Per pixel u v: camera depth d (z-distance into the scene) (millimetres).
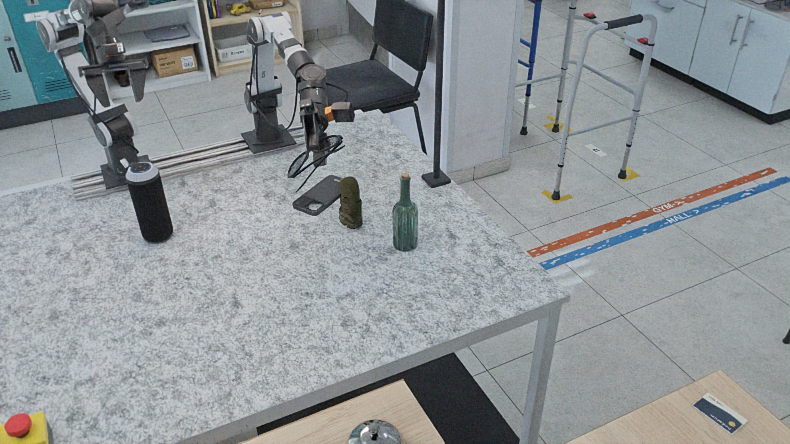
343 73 3222
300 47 1608
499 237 1656
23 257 1615
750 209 3149
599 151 3585
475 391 2024
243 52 4435
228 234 1679
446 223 1705
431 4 2968
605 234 3009
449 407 1978
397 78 3184
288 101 4102
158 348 1374
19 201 1806
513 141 3681
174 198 1809
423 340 1384
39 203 1797
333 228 1694
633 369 2383
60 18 1669
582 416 2225
